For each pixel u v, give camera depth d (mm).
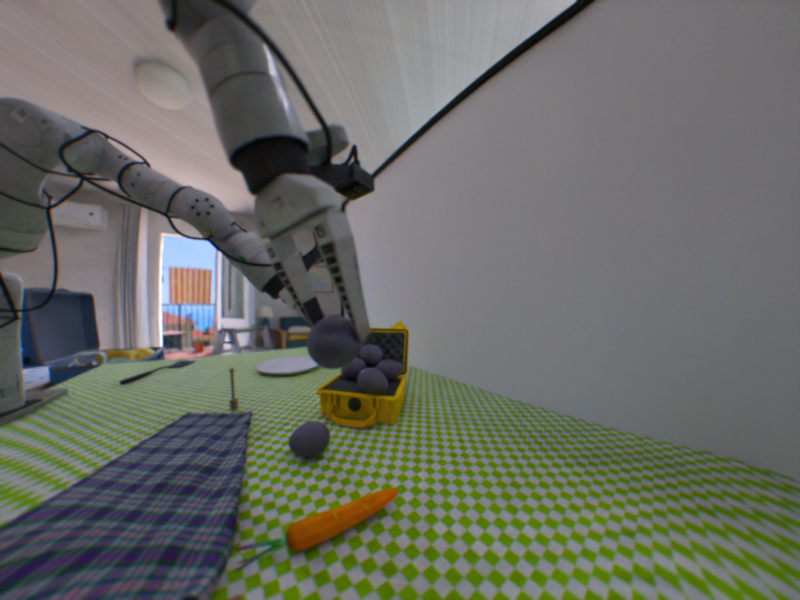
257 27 112
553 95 462
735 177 243
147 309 2583
